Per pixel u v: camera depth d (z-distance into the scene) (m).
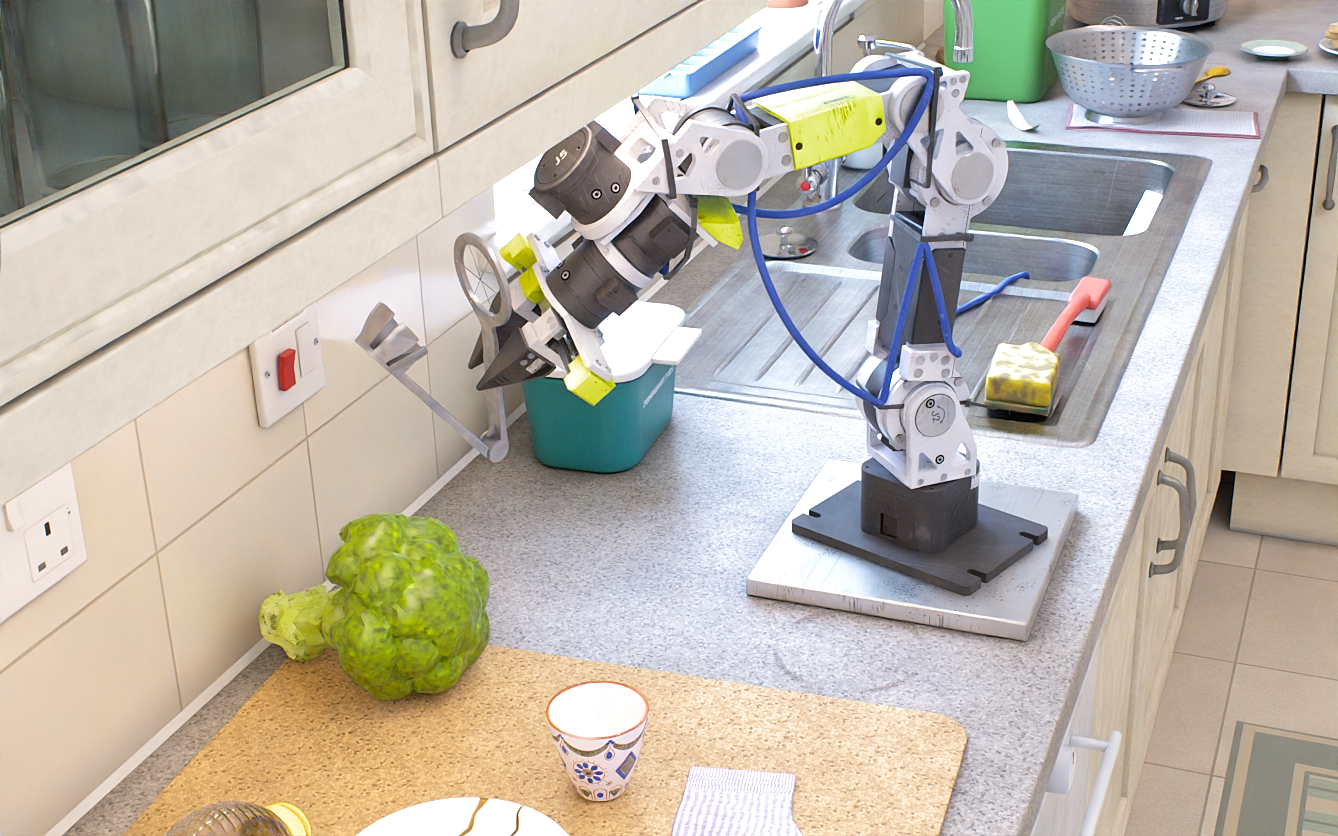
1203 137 2.665
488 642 1.456
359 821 1.244
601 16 1.154
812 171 2.352
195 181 0.784
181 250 0.781
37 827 1.228
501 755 1.310
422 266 1.627
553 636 1.461
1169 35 2.798
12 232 0.688
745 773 1.276
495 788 1.274
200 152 0.788
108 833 1.246
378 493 1.604
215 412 1.359
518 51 1.052
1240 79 2.953
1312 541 3.411
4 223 0.695
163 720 1.347
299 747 1.325
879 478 1.519
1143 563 2.240
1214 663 3.049
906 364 1.454
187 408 1.326
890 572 1.506
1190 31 3.259
